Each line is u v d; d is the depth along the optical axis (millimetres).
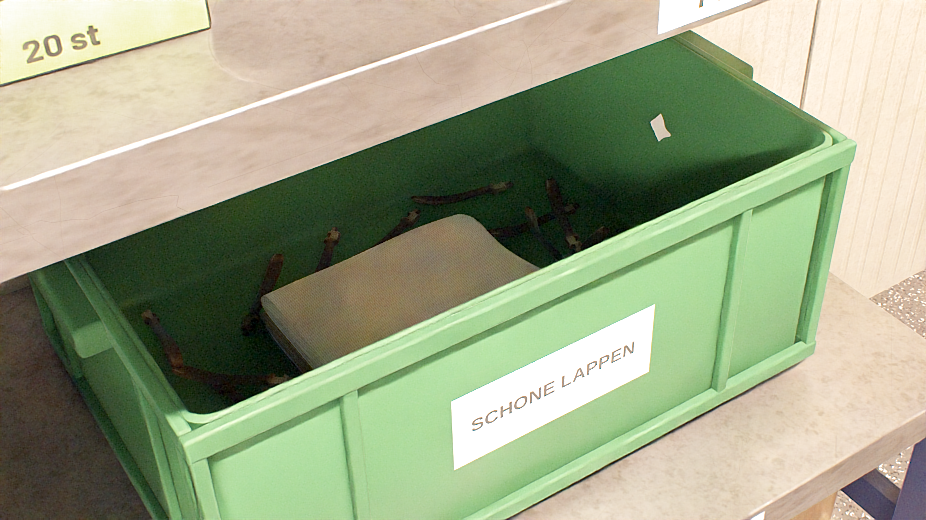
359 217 903
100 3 382
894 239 1558
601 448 712
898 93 1390
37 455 748
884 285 1607
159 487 668
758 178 664
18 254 352
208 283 849
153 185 365
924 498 870
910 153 1472
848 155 687
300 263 864
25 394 789
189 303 833
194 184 372
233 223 847
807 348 777
